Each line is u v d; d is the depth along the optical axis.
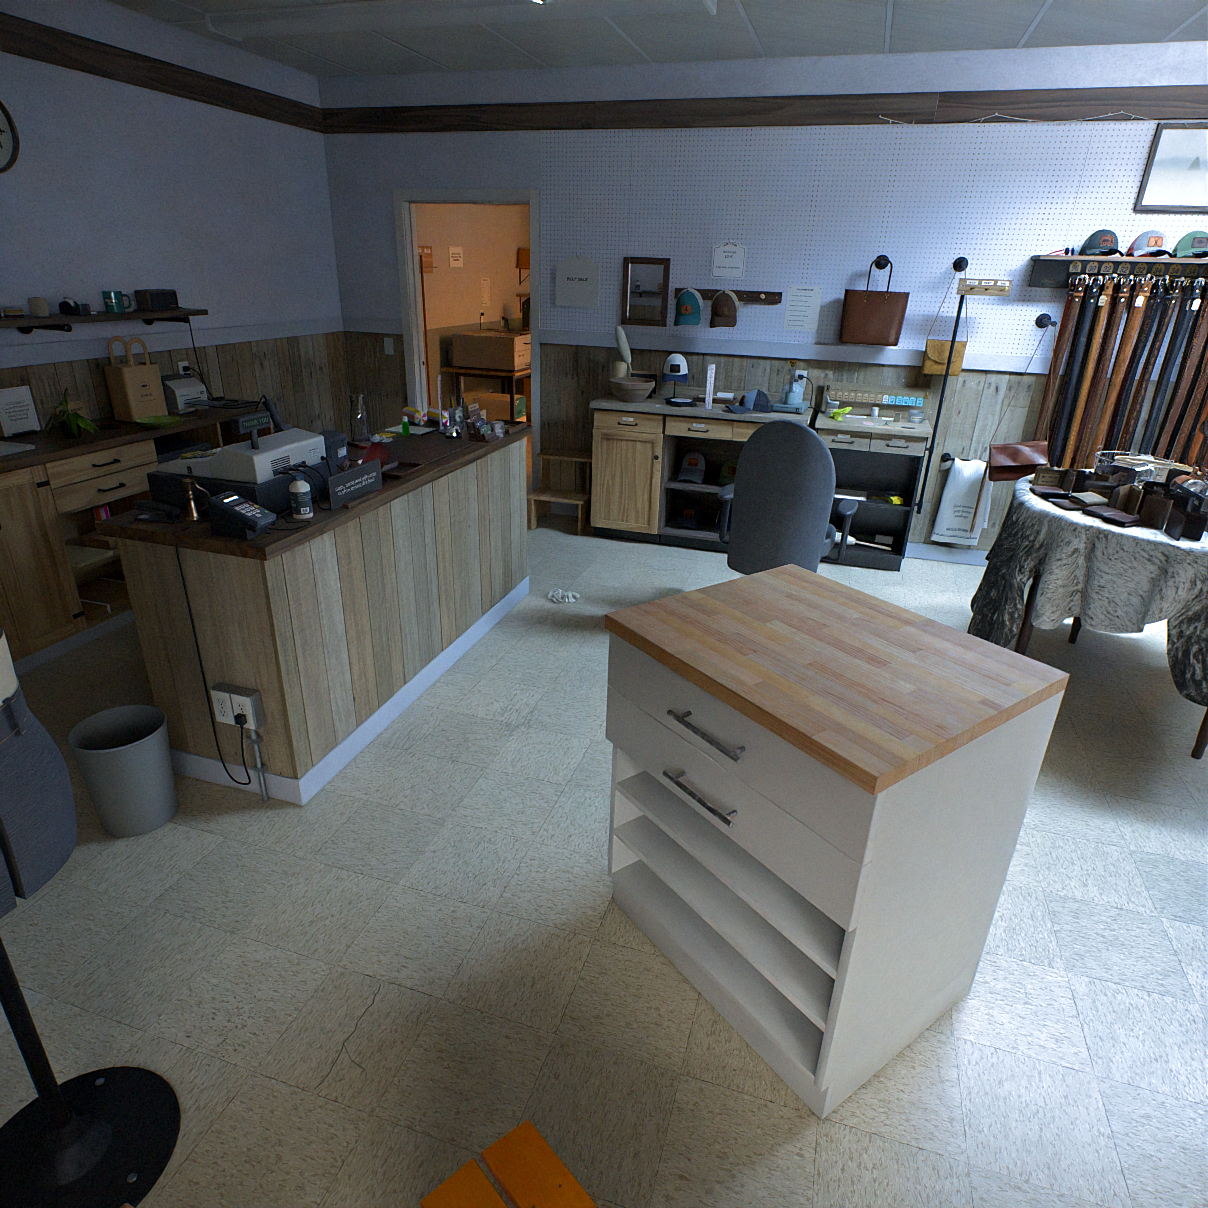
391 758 2.845
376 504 2.695
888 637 1.751
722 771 1.613
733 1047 1.829
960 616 4.181
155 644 2.514
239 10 3.685
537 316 5.153
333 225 5.354
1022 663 1.652
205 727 2.595
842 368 4.725
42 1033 1.811
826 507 3.499
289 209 4.942
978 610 3.455
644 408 4.709
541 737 2.999
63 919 2.120
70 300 3.539
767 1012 1.762
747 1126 1.661
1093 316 4.164
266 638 2.352
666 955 2.058
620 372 5.003
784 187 4.452
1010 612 3.204
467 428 3.689
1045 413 4.339
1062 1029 1.898
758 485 3.513
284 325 5.027
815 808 1.414
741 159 4.463
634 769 2.054
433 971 2.000
